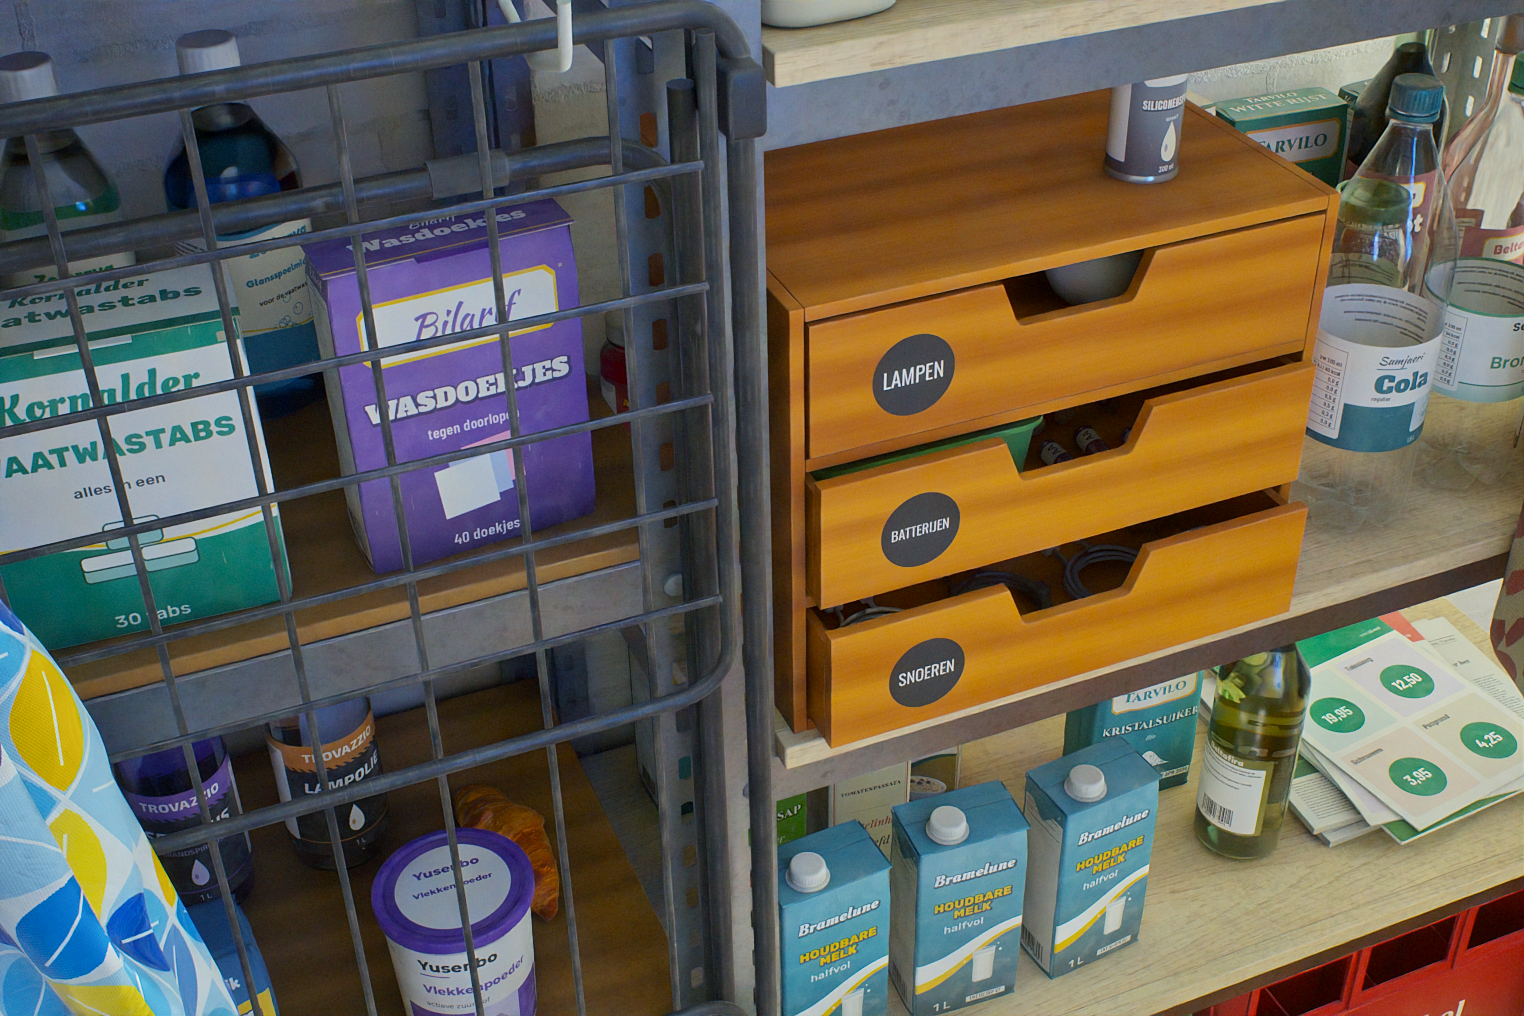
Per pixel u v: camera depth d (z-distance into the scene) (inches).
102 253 31.28
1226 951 58.52
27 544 36.13
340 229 30.69
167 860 52.84
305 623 38.27
